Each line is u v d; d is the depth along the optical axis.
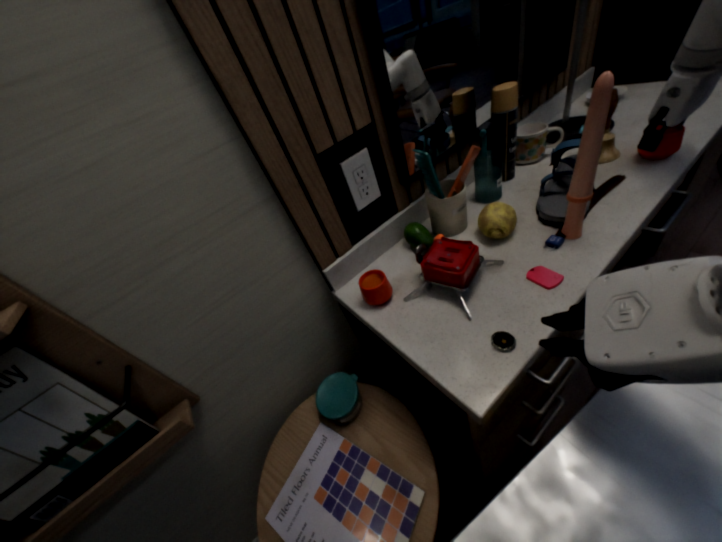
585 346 0.272
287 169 0.490
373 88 0.527
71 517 0.441
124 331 0.461
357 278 0.669
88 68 0.332
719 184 1.459
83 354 0.428
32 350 0.390
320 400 0.668
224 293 0.537
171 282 0.475
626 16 0.857
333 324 0.749
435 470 0.545
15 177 0.331
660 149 0.603
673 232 1.344
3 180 0.326
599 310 0.273
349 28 0.466
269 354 0.659
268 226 0.537
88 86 0.337
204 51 0.367
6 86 0.303
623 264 1.309
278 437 0.698
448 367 0.439
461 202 0.614
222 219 0.484
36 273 0.373
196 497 0.697
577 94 0.977
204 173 0.442
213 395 0.611
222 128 0.433
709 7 0.427
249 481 0.793
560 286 0.477
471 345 0.453
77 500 0.440
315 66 0.453
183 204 0.441
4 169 0.324
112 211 0.394
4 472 0.404
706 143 0.614
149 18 0.345
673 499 0.258
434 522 0.492
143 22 0.343
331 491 0.573
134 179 0.395
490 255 0.582
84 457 0.453
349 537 0.511
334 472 0.596
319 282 0.665
